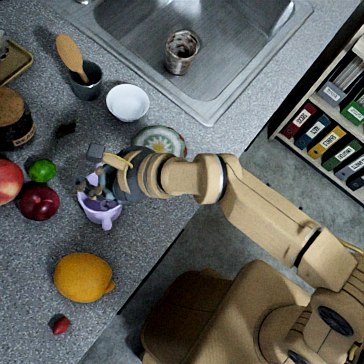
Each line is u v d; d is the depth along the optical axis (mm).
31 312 657
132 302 1503
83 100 821
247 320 753
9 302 650
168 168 497
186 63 1072
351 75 1482
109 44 888
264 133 2010
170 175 495
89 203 748
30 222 704
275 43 1080
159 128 852
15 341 635
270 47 1067
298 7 1167
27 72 799
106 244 738
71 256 659
